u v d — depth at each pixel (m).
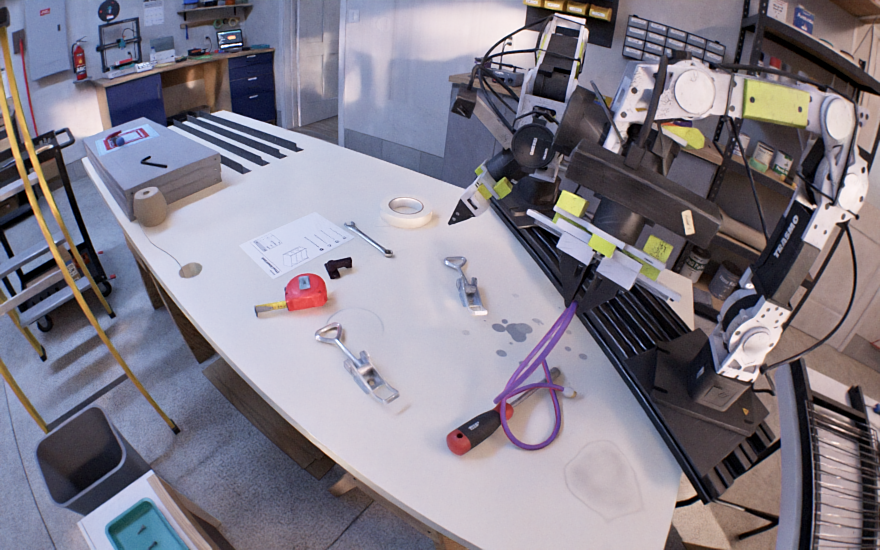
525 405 0.471
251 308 0.593
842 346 1.224
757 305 0.306
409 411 0.459
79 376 1.077
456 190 1.031
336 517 0.874
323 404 0.456
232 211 0.855
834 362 1.191
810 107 0.195
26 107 1.892
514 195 0.906
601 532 0.298
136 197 0.729
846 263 1.158
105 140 1.045
